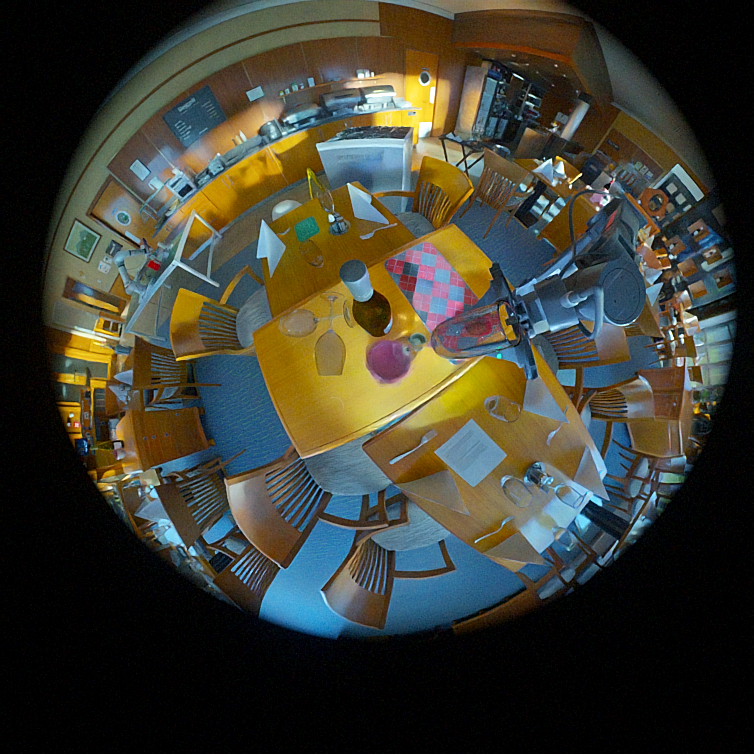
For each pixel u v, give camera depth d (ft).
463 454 1.266
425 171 2.863
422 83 5.722
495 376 1.586
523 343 0.545
